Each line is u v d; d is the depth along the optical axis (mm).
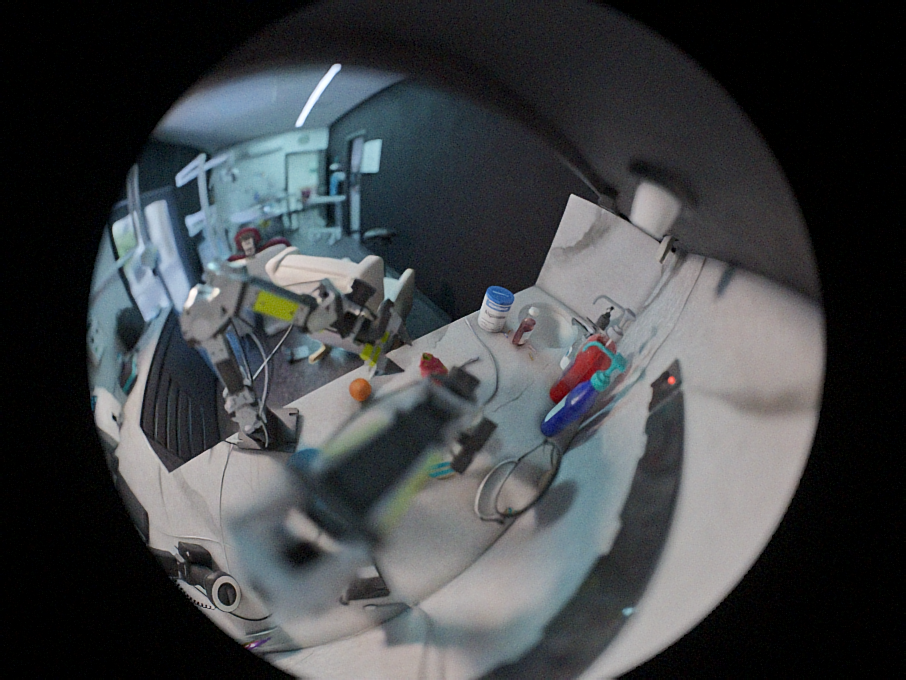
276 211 1613
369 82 1029
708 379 135
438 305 2305
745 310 85
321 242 3442
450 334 788
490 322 805
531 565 177
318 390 523
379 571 245
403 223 2161
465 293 1757
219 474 239
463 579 241
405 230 2188
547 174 859
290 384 1414
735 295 112
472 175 1298
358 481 123
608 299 458
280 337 1709
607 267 869
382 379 600
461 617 121
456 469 359
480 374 682
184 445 379
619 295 876
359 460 142
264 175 2456
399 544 305
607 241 810
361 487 119
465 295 1767
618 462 240
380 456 158
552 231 1017
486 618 103
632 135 73
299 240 3466
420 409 248
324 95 1077
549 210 967
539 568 159
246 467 298
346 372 1637
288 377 1451
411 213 1989
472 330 818
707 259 231
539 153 814
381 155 1897
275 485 77
